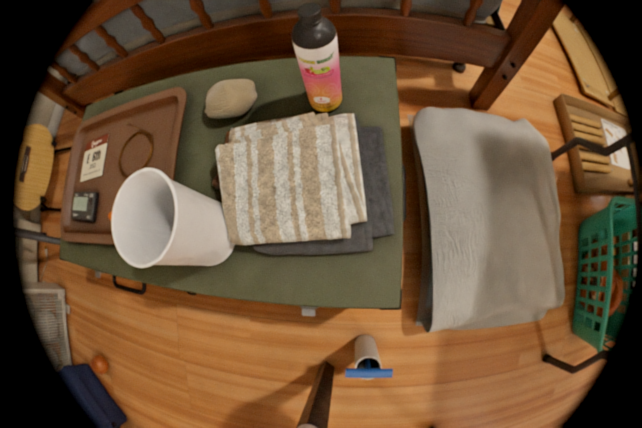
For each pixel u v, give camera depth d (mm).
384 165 431
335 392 704
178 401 726
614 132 726
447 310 586
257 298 421
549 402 607
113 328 783
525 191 567
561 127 755
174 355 753
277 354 734
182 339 760
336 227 371
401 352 709
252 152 387
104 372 716
